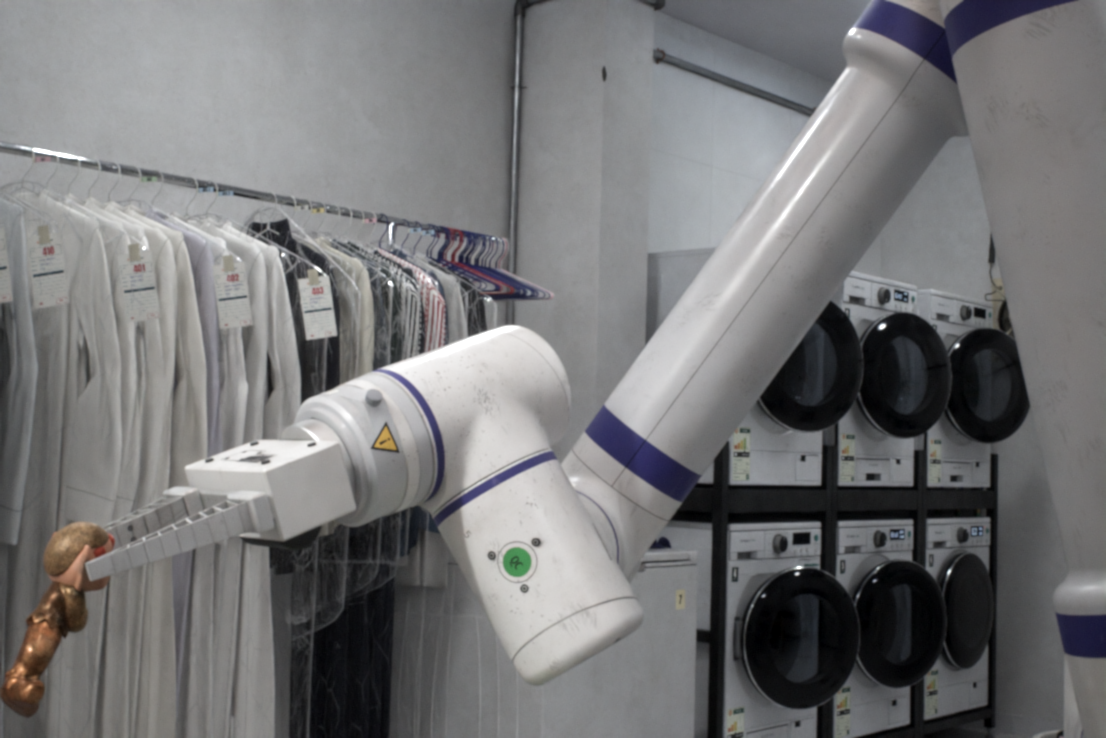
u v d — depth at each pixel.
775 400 5.027
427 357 1.030
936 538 6.096
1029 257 0.934
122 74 4.019
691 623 4.298
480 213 5.075
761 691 4.969
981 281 6.830
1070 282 0.913
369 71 4.699
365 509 0.971
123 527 0.912
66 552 0.844
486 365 1.033
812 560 5.363
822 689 5.065
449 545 1.028
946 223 6.968
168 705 3.331
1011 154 0.938
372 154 4.703
